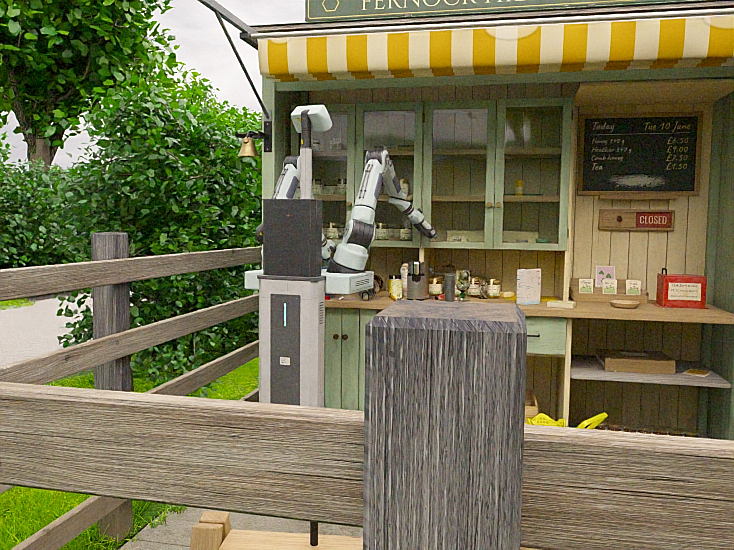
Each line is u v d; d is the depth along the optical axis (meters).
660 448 0.471
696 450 0.467
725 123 3.400
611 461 0.478
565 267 3.427
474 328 0.395
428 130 3.509
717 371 3.411
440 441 0.403
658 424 3.666
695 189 3.518
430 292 3.662
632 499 0.477
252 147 3.288
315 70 3.057
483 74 3.050
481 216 3.791
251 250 3.674
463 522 0.403
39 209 10.823
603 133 3.606
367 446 0.416
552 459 0.487
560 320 3.184
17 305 9.415
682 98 3.371
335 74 3.118
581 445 0.482
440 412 0.401
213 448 0.547
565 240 3.396
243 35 3.063
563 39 2.790
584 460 0.482
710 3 2.850
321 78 3.211
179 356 4.715
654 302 3.493
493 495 0.398
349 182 3.624
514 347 0.389
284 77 3.176
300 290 2.748
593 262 3.674
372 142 3.898
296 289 2.754
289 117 3.742
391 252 3.922
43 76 17.836
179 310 5.219
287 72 3.090
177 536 2.602
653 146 3.555
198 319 3.068
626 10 2.924
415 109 3.515
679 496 0.470
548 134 3.677
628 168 3.591
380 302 3.347
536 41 2.815
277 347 2.802
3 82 18.344
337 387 3.458
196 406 0.552
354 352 3.424
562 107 3.563
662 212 3.568
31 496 2.844
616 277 3.654
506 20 2.829
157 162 4.944
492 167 3.450
